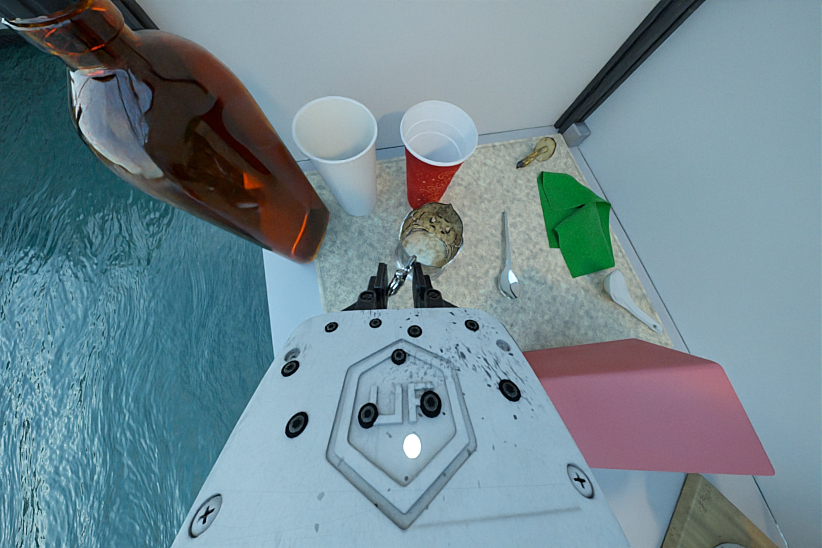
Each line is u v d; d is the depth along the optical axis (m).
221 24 0.141
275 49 0.162
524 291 0.255
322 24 0.156
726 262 0.215
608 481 0.214
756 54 0.170
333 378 0.055
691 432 0.127
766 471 0.113
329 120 0.181
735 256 0.209
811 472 0.191
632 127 0.263
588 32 0.213
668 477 0.221
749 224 0.196
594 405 0.148
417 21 0.169
